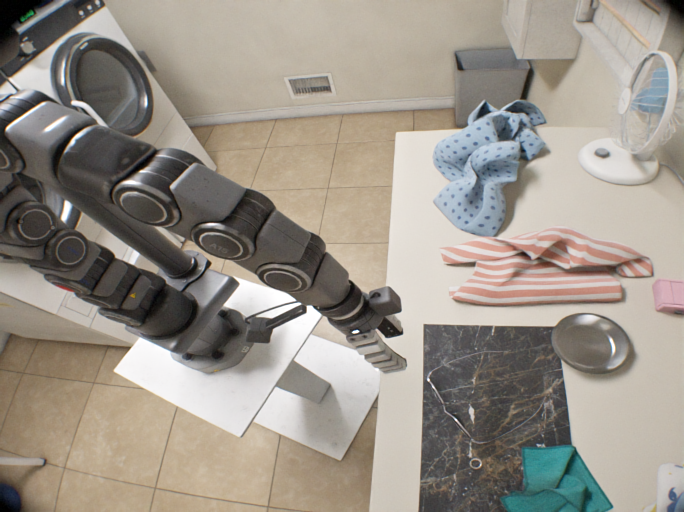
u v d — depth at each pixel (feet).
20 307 4.037
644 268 2.163
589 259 2.091
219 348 2.395
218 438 4.762
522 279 2.192
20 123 0.689
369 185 6.957
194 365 2.364
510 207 2.593
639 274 2.152
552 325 2.085
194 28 6.526
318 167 7.435
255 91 7.930
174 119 6.284
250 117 8.604
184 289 2.154
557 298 2.103
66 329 4.907
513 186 2.697
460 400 1.927
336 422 4.652
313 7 6.080
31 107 0.723
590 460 1.672
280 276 0.933
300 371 3.793
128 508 4.349
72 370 5.620
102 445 4.876
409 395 1.985
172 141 6.272
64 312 4.287
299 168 7.498
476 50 6.561
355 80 7.522
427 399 1.954
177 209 0.794
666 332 1.956
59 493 4.523
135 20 6.332
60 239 1.277
